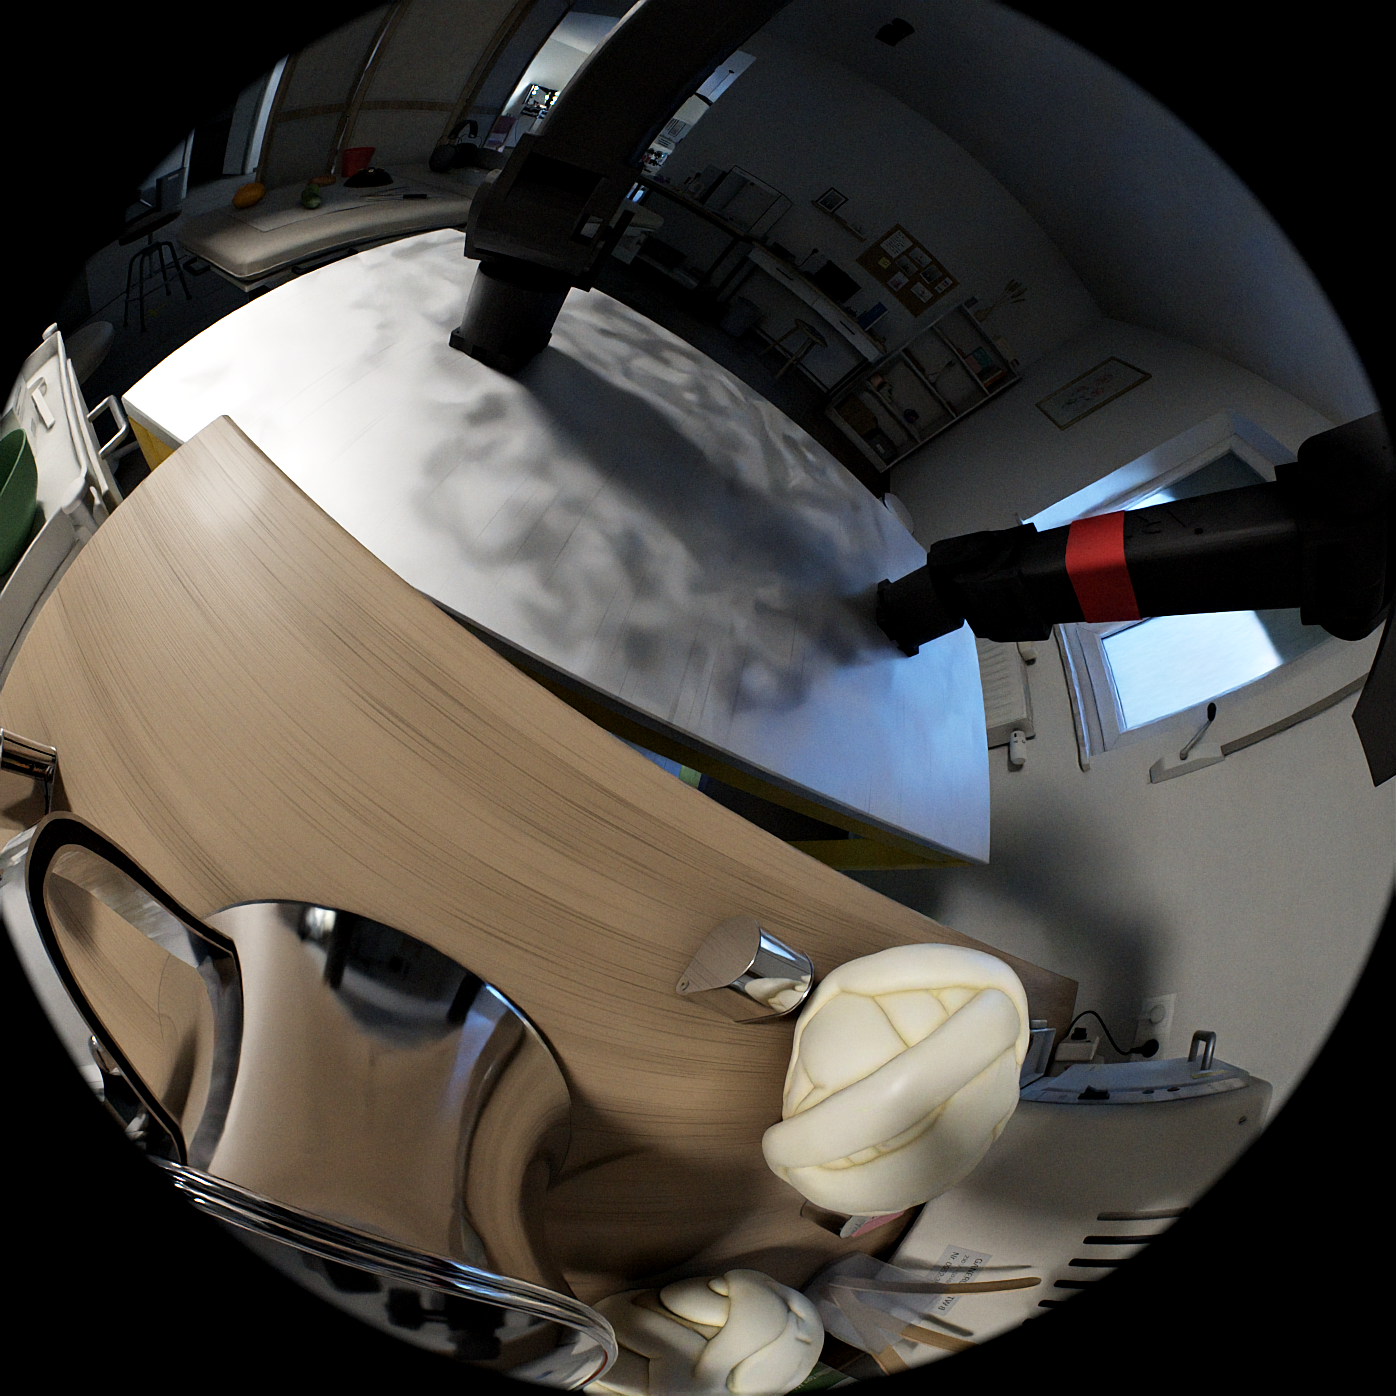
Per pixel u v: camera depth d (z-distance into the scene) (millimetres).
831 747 243
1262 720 306
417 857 86
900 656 332
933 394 2510
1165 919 358
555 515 189
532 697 120
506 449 185
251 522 77
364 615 97
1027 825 815
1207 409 537
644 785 131
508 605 163
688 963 116
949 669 393
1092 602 173
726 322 2443
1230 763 365
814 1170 61
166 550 55
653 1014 103
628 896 114
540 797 111
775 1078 111
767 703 225
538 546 179
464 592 153
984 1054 68
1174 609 124
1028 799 856
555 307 179
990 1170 87
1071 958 501
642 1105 86
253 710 70
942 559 271
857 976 116
